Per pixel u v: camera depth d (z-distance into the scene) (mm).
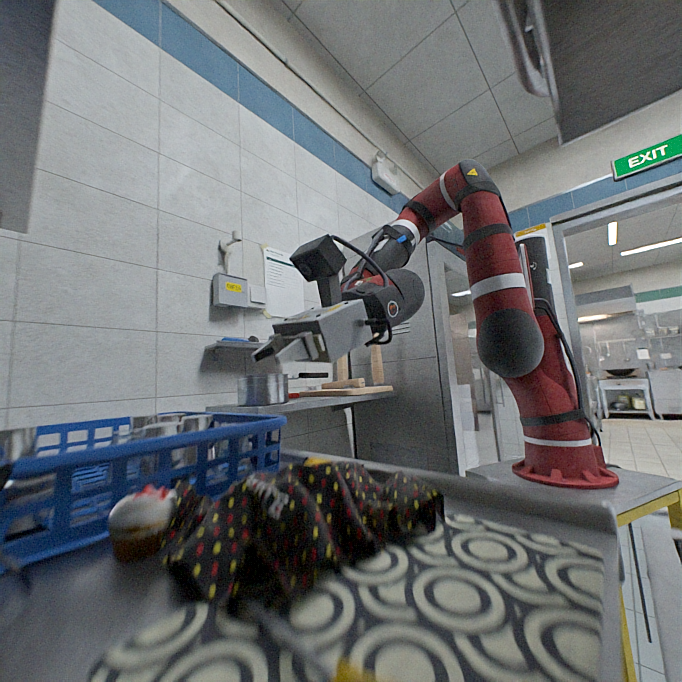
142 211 937
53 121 805
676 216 3972
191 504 333
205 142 1128
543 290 759
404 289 486
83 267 811
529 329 603
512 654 160
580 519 293
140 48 997
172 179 1019
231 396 1073
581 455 681
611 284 6283
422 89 1997
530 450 746
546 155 2505
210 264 1080
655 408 5314
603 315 6060
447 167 2763
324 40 1676
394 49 1744
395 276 496
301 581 214
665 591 208
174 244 996
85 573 265
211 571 221
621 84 332
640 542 1715
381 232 705
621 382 5552
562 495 313
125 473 342
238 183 1213
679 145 1975
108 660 171
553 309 757
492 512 333
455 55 1797
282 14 1547
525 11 326
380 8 1547
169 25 1083
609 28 341
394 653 165
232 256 1150
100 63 905
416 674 152
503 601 197
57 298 764
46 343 739
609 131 2242
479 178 667
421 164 2673
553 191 2460
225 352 1078
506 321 610
